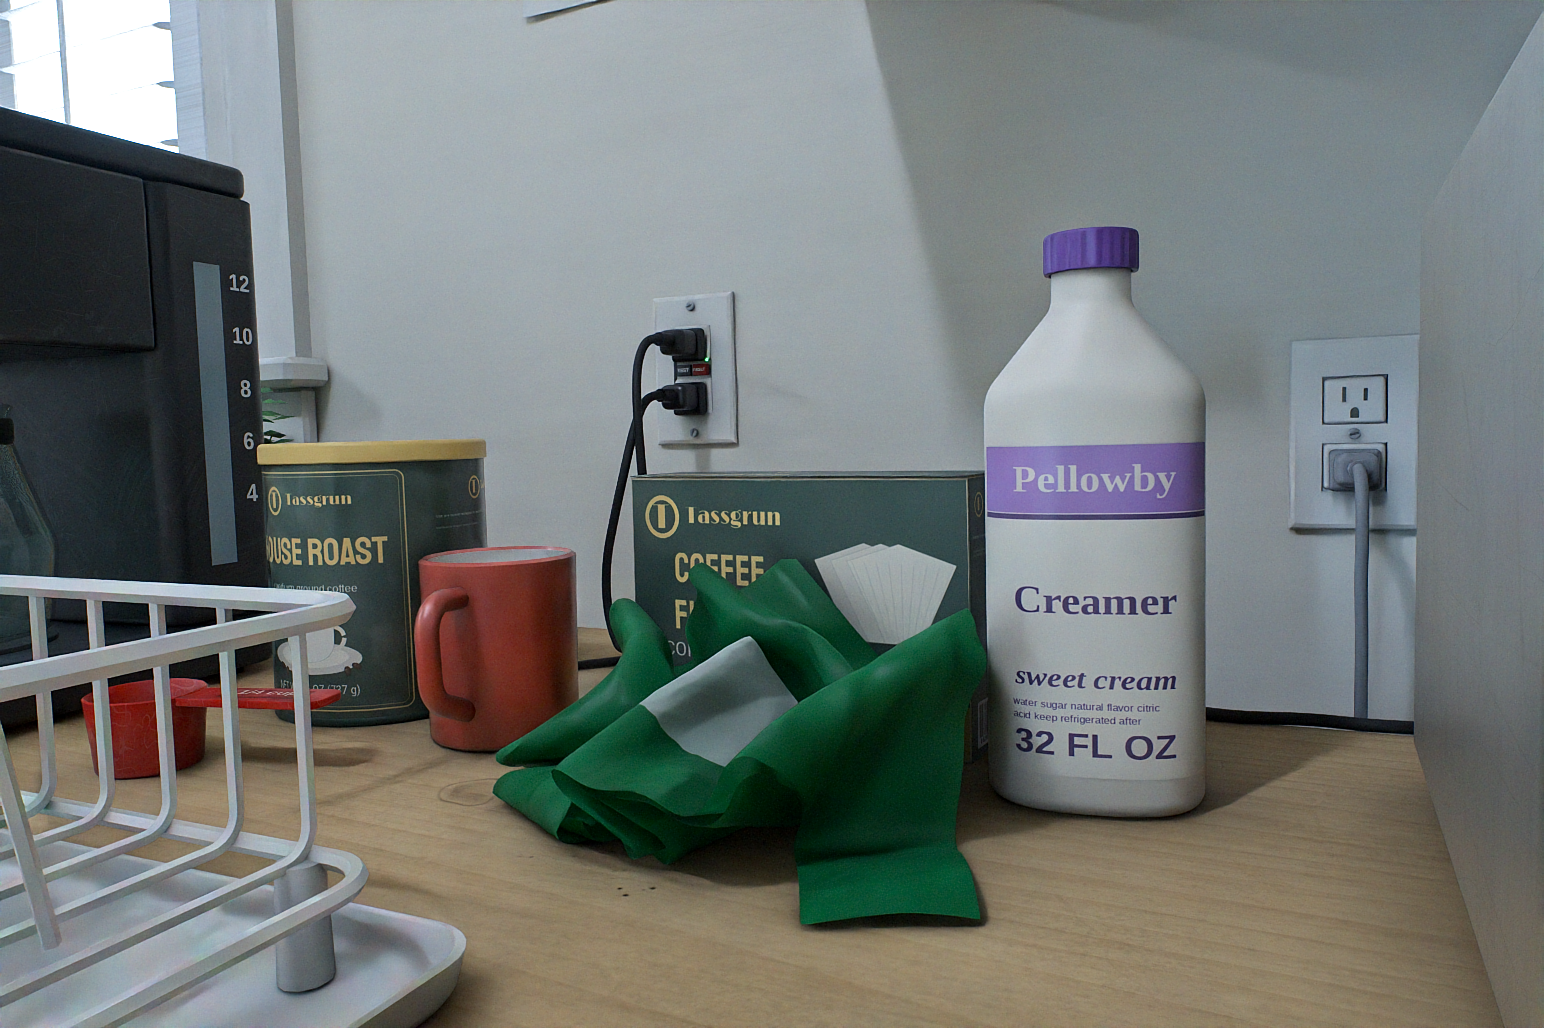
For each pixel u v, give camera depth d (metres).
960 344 0.747
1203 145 0.671
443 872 0.397
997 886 0.372
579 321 0.883
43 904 0.258
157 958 0.330
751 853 0.407
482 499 0.660
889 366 0.770
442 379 0.950
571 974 0.319
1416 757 0.499
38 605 0.359
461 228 0.929
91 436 0.709
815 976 0.314
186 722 0.531
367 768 0.526
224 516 0.727
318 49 0.985
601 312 0.873
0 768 0.250
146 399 0.688
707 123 0.819
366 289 0.981
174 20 1.073
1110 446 0.417
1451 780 0.336
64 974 0.248
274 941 0.265
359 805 0.473
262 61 0.997
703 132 0.821
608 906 0.365
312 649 0.603
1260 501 0.672
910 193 0.754
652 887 0.378
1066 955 0.322
